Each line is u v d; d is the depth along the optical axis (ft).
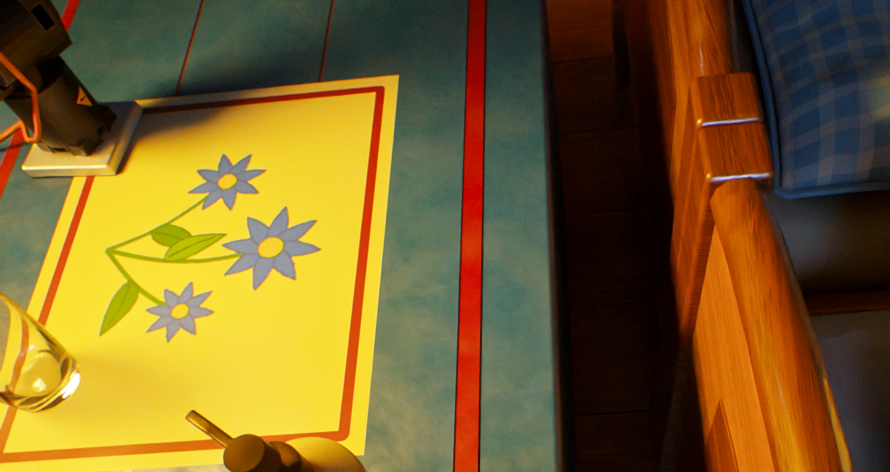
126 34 2.243
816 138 1.852
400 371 1.614
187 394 1.636
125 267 1.821
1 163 2.045
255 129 2.001
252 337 1.690
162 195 1.920
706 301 1.722
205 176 1.937
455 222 1.790
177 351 1.692
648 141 2.802
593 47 4.741
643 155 3.112
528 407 1.554
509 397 1.568
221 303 1.743
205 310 1.738
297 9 2.222
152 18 2.267
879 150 1.807
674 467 2.900
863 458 1.671
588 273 3.944
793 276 1.242
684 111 1.881
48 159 1.964
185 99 2.082
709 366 1.736
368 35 2.137
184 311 1.742
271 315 1.713
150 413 1.623
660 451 2.783
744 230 1.315
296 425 1.576
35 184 1.984
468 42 2.088
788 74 1.975
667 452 2.750
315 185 1.887
